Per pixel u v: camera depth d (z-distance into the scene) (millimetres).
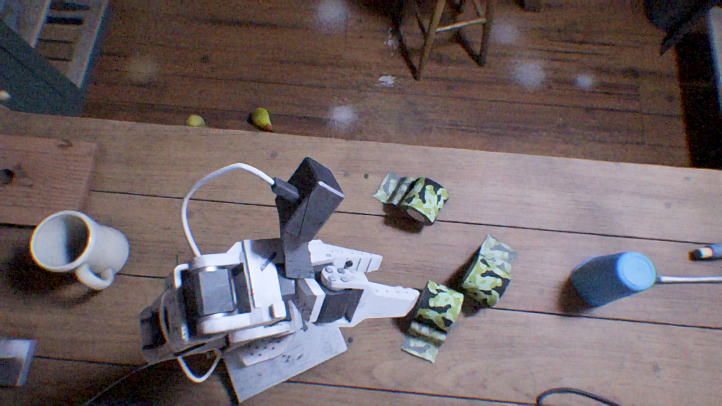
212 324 273
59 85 1514
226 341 424
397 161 676
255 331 442
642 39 1804
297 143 684
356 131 1683
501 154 679
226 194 660
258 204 657
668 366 591
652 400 579
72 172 653
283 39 1803
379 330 604
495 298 567
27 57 1369
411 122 1695
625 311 611
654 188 664
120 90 1734
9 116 697
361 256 377
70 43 1677
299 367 575
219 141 685
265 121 1645
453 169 672
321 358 578
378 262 392
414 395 580
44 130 690
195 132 690
